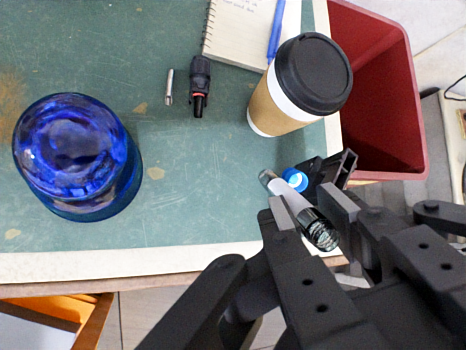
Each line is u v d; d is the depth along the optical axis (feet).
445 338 0.165
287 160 1.016
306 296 0.199
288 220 0.355
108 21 0.801
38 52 0.704
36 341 2.145
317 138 1.087
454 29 2.351
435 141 3.352
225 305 0.245
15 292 0.625
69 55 0.742
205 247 0.861
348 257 0.369
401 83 1.810
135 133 0.804
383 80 1.941
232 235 0.895
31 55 0.695
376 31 1.795
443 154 3.259
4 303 2.255
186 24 0.913
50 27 0.724
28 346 2.109
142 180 0.798
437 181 3.335
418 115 1.709
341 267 4.637
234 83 0.964
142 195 0.793
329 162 0.796
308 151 1.061
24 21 0.692
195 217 0.852
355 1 2.038
